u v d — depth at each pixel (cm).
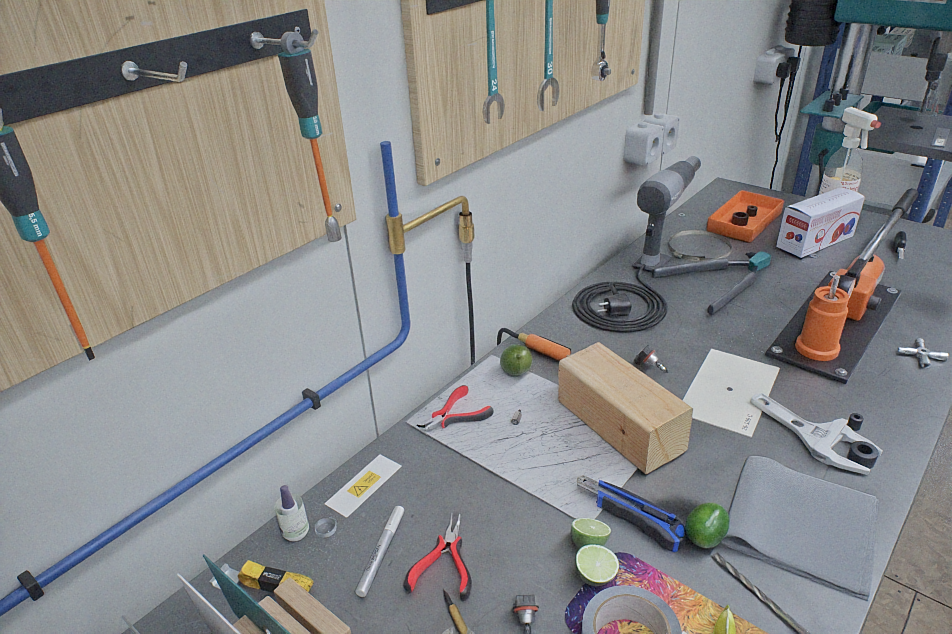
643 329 135.9
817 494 99.6
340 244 100.1
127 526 85.0
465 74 106.1
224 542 101.7
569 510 99.4
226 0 73.7
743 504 97.1
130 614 92.7
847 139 161.2
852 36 190.3
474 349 132.2
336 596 89.8
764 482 100.3
